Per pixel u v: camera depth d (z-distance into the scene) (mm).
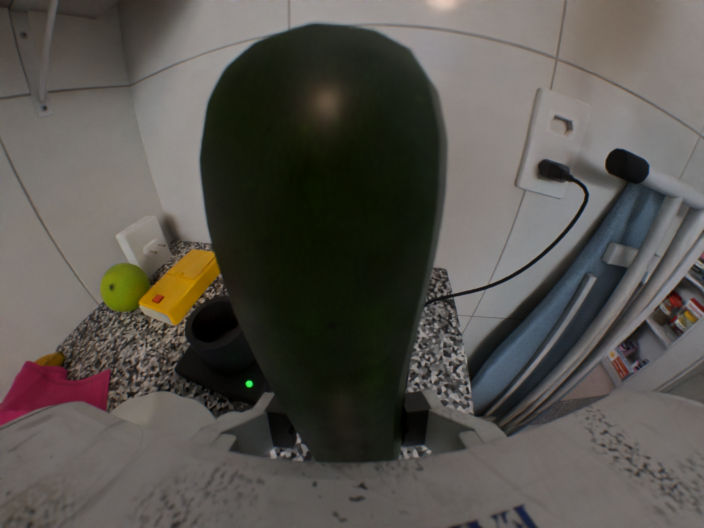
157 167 290
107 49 147
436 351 209
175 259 326
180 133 252
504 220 261
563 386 310
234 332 159
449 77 178
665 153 135
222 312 193
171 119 239
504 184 234
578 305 246
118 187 241
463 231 283
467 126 206
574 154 180
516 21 124
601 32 98
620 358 811
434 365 197
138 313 225
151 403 104
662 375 494
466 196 255
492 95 178
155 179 305
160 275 290
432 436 65
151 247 274
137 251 256
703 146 101
